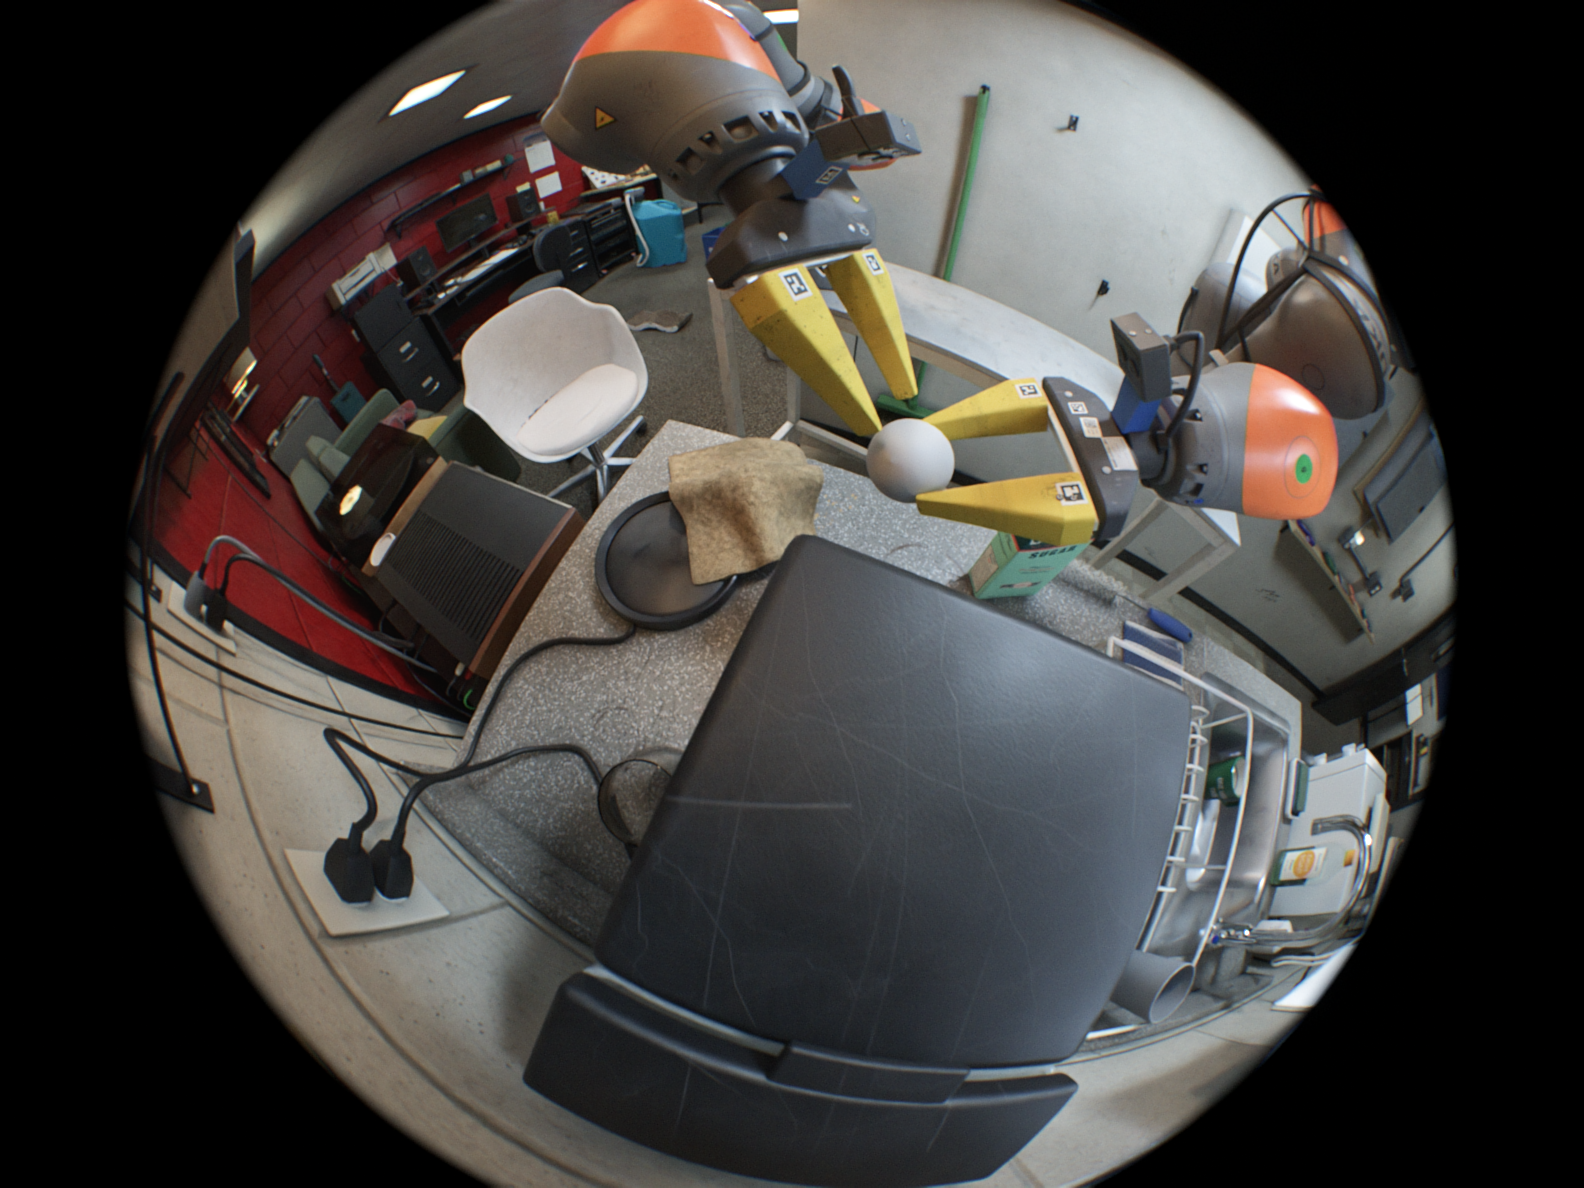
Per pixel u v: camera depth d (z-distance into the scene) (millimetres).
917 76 373
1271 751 355
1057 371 635
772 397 1916
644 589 445
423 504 606
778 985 81
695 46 67
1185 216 345
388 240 1081
